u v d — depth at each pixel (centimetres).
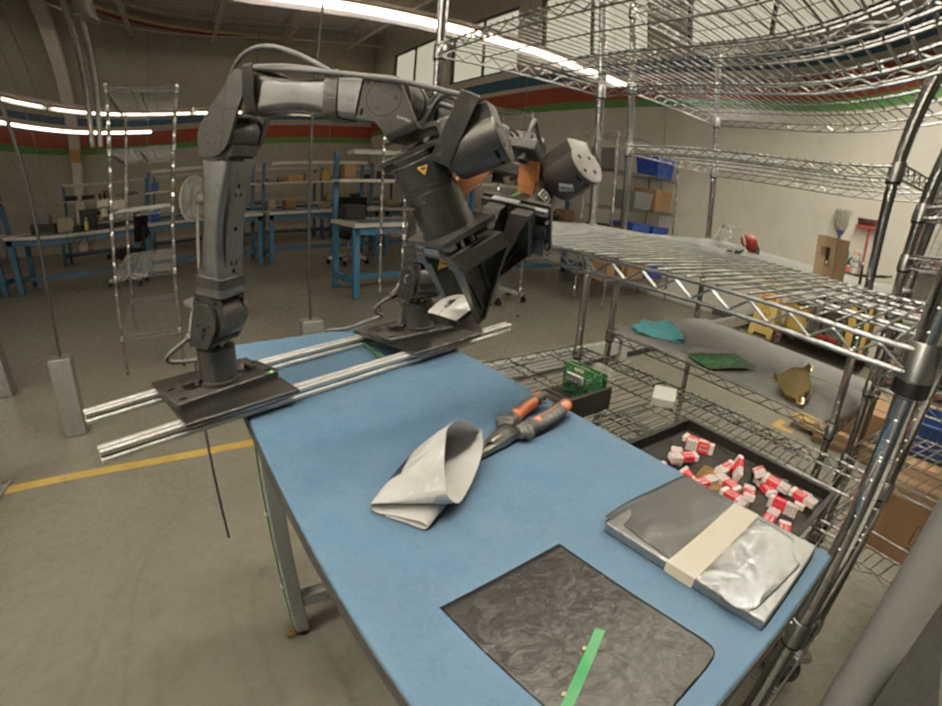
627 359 368.8
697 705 28.1
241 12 876.9
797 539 43.8
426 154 50.3
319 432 66.0
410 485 50.1
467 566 43.7
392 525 48.7
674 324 189.2
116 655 102.6
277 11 898.8
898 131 335.7
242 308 68.1
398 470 53.9
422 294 97.6
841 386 102.0
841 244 107.3
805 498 74.5
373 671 113.5
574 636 35.5
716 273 73.6
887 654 40.6
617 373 339.0
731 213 501.6
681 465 90.9
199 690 97.8
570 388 121.0
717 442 98.9
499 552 45.7
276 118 1103.3
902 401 39.8
